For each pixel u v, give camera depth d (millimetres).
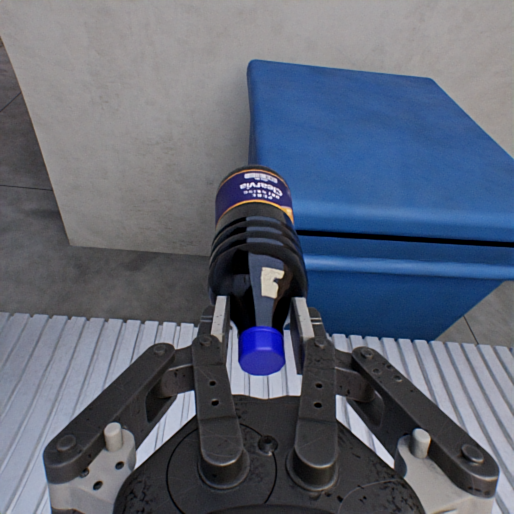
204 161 1600
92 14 1228
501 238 746
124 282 1813
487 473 110
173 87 1385
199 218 1820
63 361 629
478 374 708
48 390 593
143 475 107
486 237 742
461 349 755
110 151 1565
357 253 762
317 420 117
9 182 2237
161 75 1355
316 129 886
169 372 153
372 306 918
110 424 121
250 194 256
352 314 944
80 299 1715
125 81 1369
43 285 1746
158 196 1727
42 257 1863
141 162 1602
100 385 608
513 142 1559
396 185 751
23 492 505
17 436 557
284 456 113
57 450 112
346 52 1308
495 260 795
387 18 1241
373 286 853
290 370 666
